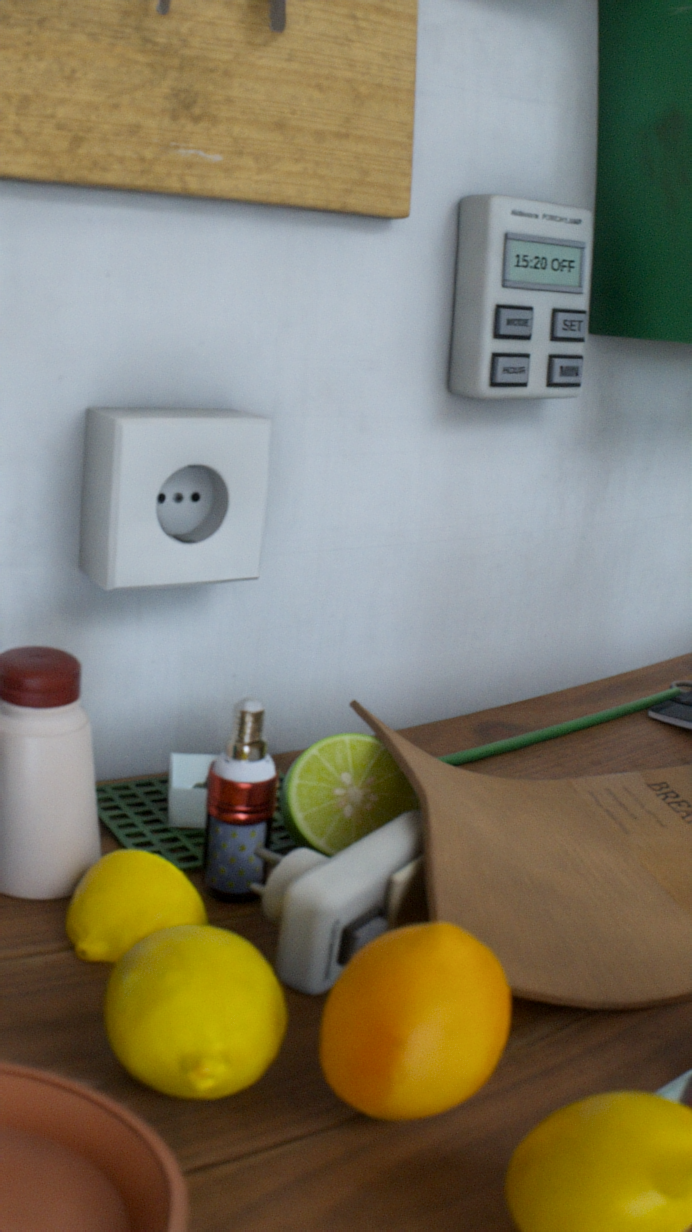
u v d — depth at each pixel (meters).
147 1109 0.278
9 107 0.484
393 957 0.273
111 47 0.505
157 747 0.557
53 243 0.515
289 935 0.353
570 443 0.685
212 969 0.288
